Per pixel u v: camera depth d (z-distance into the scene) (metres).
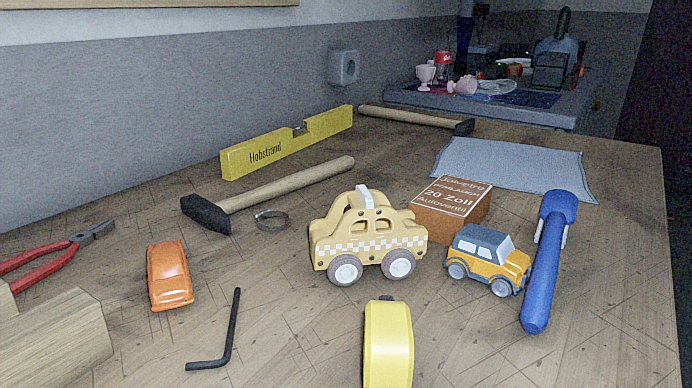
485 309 0.434
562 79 1.348
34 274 0.453
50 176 0.584
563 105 1.190
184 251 0.481
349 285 0.461
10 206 0.552
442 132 0.998
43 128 0.562
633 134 3.170
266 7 0.845
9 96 0.523
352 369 0.361
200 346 0.381
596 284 0.477
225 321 0.410
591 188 0.720
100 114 0.620
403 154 0.853
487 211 0.620
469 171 0.771
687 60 2.871
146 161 0.701
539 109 1.140
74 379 0.346
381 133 0.980
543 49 1.476
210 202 0.584
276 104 0.934
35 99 0.547
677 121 3.012
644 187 0.729
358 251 0.454
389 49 1.305
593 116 3.000
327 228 0.481
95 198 0.644
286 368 0.361
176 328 0.400
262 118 0.907
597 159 0.852
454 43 1.759
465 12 1.720
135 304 0.430
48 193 0.587
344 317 0.419
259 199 0.626
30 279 0.448
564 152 0.878
